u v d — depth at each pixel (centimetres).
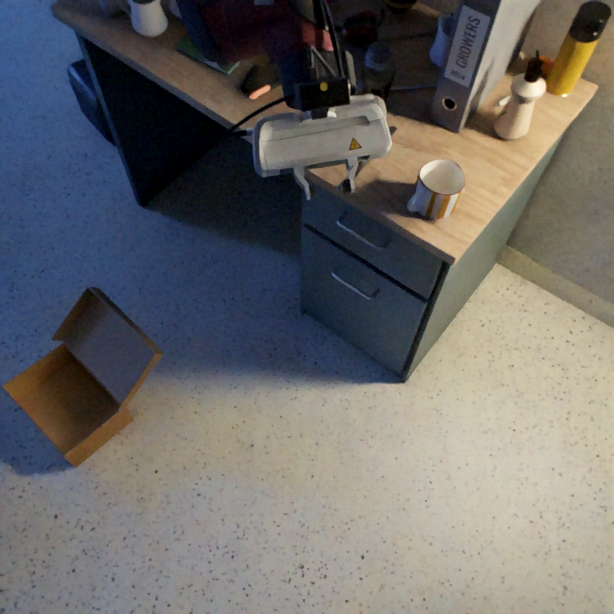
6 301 203.8
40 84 249.8
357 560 168.8
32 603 163.2
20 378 182.2
